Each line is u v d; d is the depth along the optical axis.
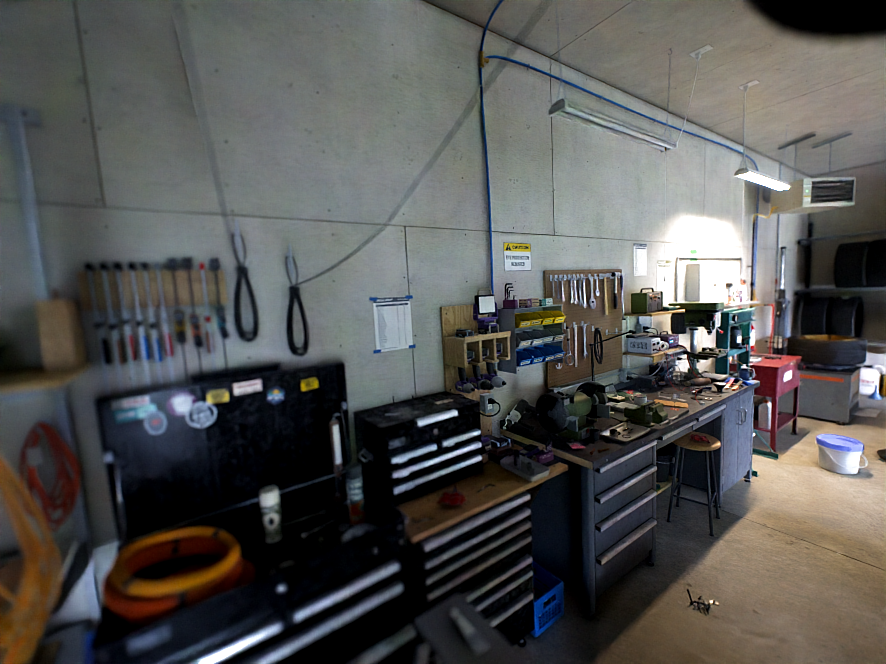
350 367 1.914
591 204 2.951
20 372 1.171
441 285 2.199
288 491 1.603
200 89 1.499
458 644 1.119
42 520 0.979
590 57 2.620
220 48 1.528
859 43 2.633
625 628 2.023
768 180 3.666
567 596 2.253
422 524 1.564
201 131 1.508
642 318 3.471
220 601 1.040
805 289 5.884
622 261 3.237
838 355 4.498
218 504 1.503
